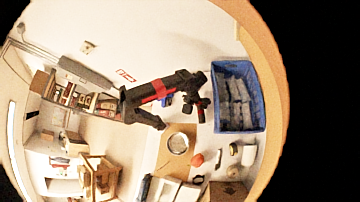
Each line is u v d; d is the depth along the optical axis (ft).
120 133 7.030
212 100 1.457
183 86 0.940
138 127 6.104
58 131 11.545
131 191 4.593
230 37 0.651
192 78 0.844
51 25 0.718
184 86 0.938
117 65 2.343
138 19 0.982
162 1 0.613
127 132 6.592
